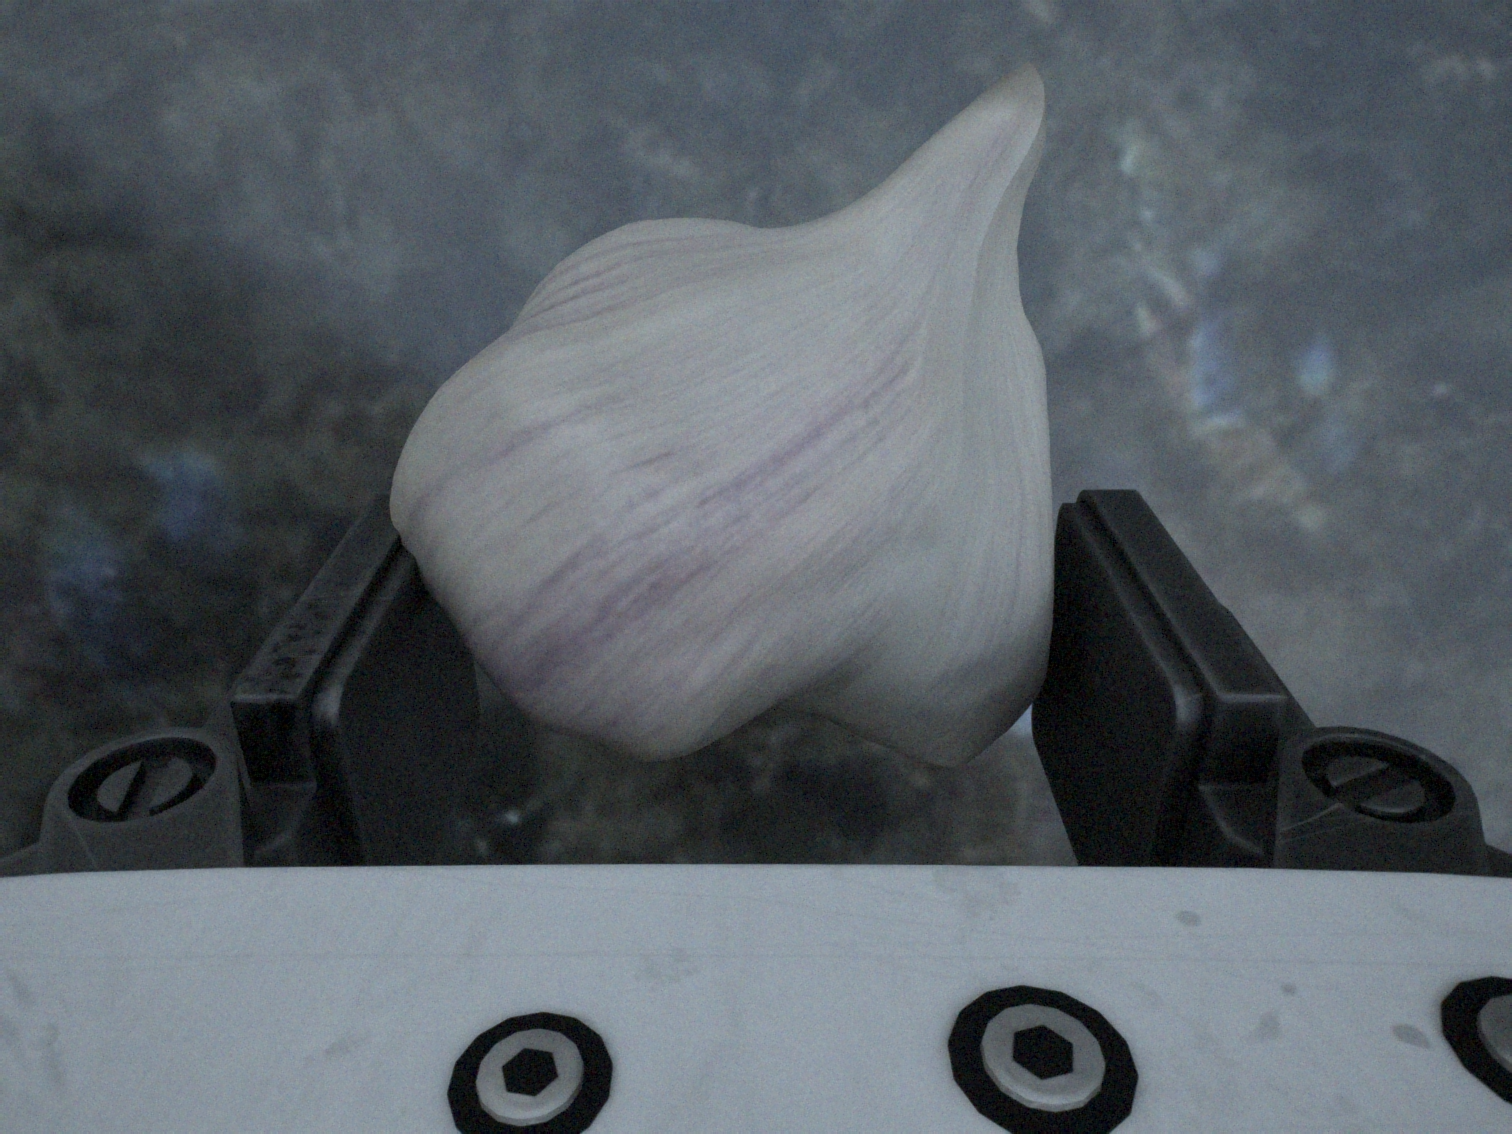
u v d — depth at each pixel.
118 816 0.077
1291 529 0.199
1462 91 0.195
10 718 0.204
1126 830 0.096
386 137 0.199
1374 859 0.071
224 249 0.200
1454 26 0.195
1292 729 0.092
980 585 0.098
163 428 0.202
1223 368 0.198
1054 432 0.199
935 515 0.094
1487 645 0.199
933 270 0.098
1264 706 0.082
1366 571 0.199
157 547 0.202
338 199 0.199
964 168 0.098
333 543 0.202
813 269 0.098
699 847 0.203
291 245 0.200
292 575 0.202
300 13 0.198
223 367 0.201
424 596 0.108
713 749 0.202
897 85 0.197
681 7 0.197
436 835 0.112
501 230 0.199
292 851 0.082
